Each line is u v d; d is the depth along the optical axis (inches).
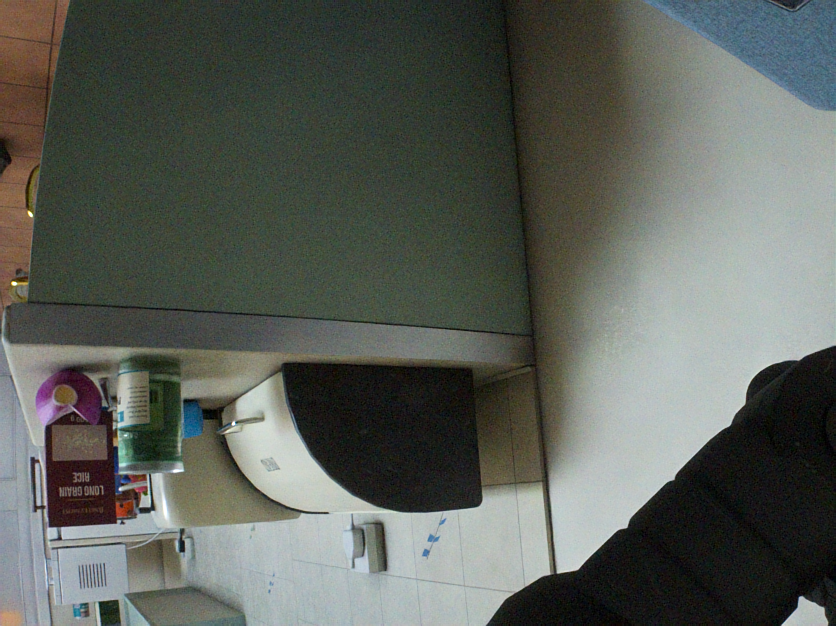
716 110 26.08
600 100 31.26
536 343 35.07
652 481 29.06
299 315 26.98
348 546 47.34
